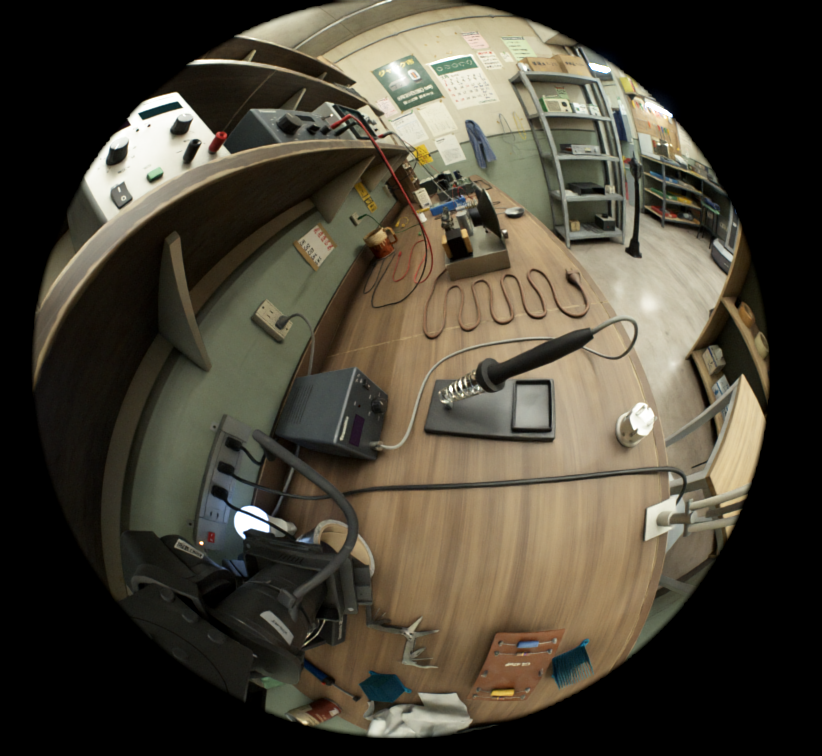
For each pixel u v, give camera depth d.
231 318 0.318
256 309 0.367
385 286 0.582
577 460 0.167
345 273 0.656
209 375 0.271
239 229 0.229
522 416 0.218
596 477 0.142
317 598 0.085
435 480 0.240
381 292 0.572
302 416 0.281
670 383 0.460
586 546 0.106
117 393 0.089
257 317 0.351
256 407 0.351
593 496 0.134
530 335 0.284
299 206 0.475
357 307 0.589
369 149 0.299
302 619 0.055
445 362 0.336
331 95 0.265
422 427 0.292
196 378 0.248
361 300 0.603
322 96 0.250
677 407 0.388
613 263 0.966
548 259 0.345
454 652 0.078
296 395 0.318
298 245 0.475
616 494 0.117
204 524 0.171
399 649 0.098
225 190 0.090
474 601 0.125
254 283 0.366
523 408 0.222
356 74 0.456
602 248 1.083
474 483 0.211
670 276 0.581
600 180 0.758
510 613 0.096
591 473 0.146
